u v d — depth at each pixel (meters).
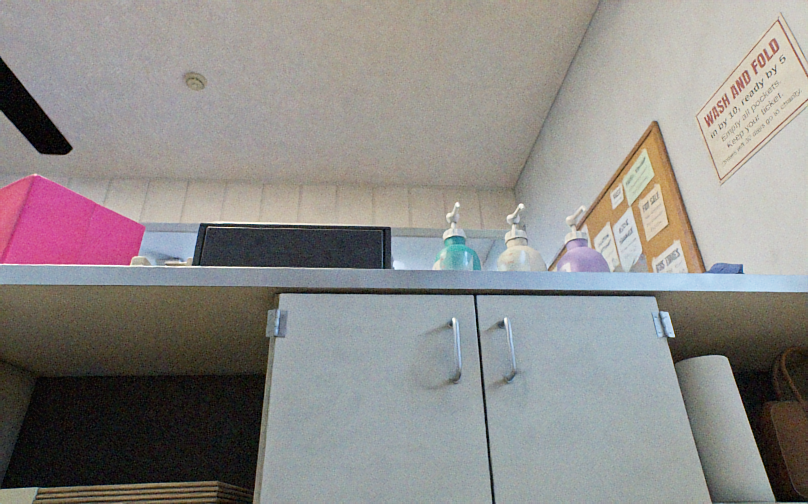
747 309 1.109
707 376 1.063
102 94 3.369
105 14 2.851
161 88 3.337
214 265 0.960
